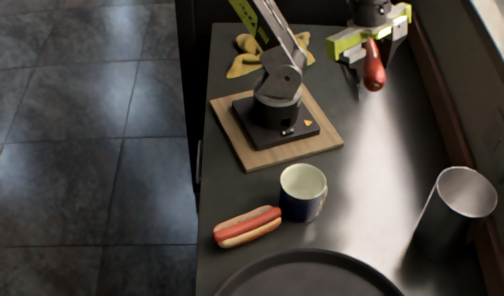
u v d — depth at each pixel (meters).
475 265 0.867
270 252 0.853
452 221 0.764
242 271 0.794
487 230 0.835
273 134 0.954
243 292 0.795
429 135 1.021
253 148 0.953
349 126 1.016
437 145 1.008
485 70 0.846
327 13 1.234
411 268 0.855
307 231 0.879
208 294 0.808
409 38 1.183
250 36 1.098
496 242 0.820
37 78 2.381
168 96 2.335
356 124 1.021
